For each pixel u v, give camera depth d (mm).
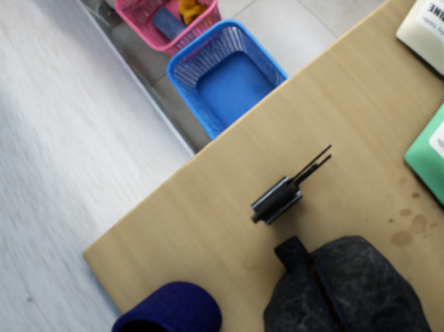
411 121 223
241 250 257
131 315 194
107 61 991
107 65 957
